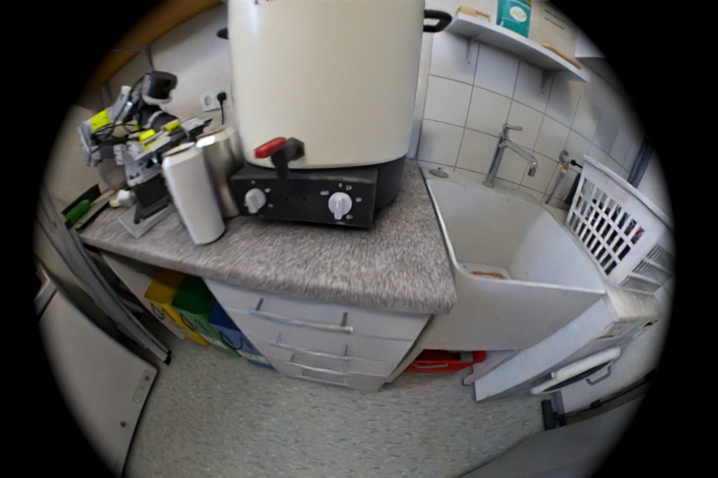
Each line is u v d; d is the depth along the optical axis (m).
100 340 0.442
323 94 0.202
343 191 0.277
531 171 0.372
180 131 0.291
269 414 0.781
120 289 0.863
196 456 0.542
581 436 0.279
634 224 0.263
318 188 0.278
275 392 0.865
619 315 0.234
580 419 0.483
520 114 0.466
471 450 0.645
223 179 0.308
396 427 0.770
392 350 0.443
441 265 0.294
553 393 0.760
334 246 0.315
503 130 0.471
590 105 0.316
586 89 0.287
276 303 0.368
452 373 0.952
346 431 0.756
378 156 0.287
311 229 0.344
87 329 0.382
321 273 0.275
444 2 0.275
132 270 0.636
